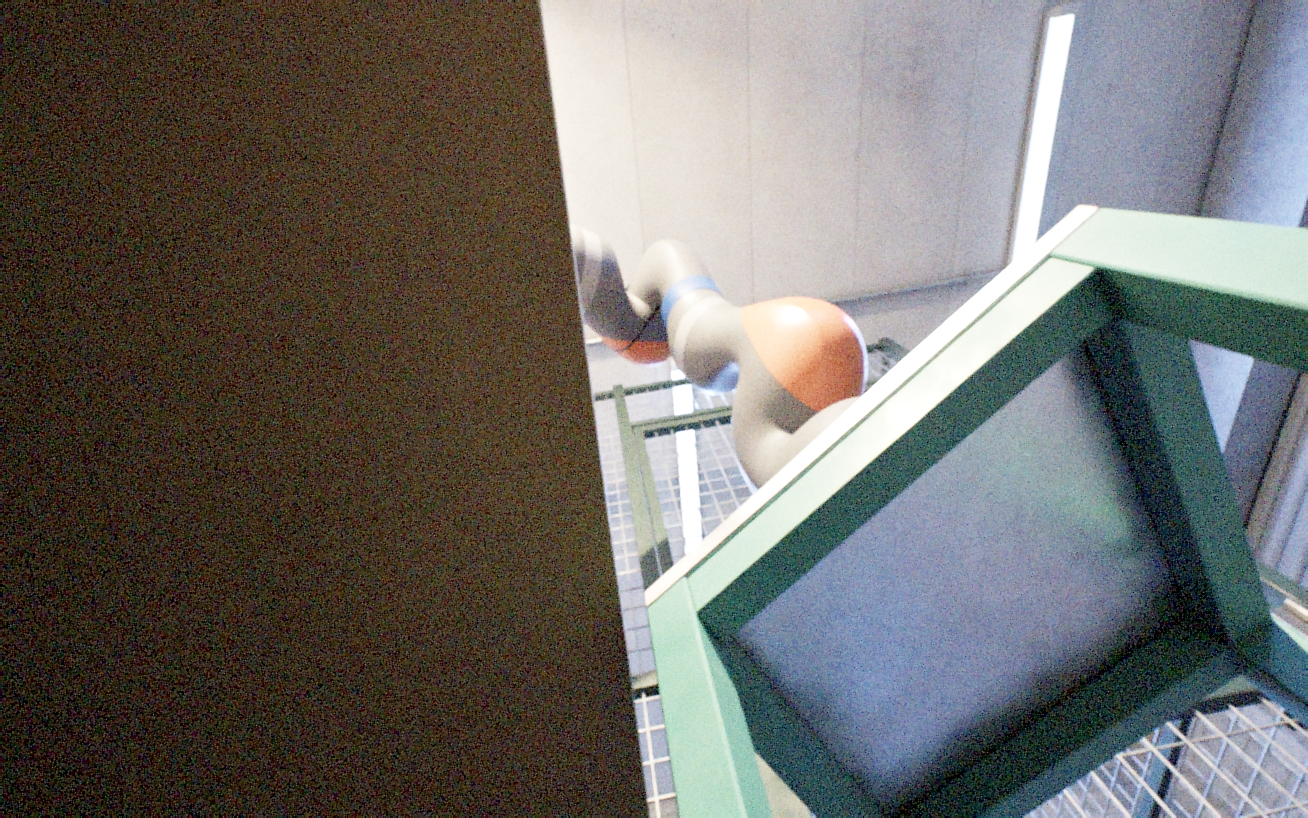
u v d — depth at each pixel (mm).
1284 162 1908
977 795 492
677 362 946
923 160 1976
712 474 2308
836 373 687
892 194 2003
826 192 1971
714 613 366
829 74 1839
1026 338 325
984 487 403
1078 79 1950
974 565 428
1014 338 325
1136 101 2003
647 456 1559
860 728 476
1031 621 457
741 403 758
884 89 1877
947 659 460
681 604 377
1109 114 2006
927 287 2121
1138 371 344
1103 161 2063
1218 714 2636
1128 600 462
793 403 700
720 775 275
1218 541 401
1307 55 1818
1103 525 430
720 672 340
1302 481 2157
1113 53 1936
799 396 696
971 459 393
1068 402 387
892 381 371
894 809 520
